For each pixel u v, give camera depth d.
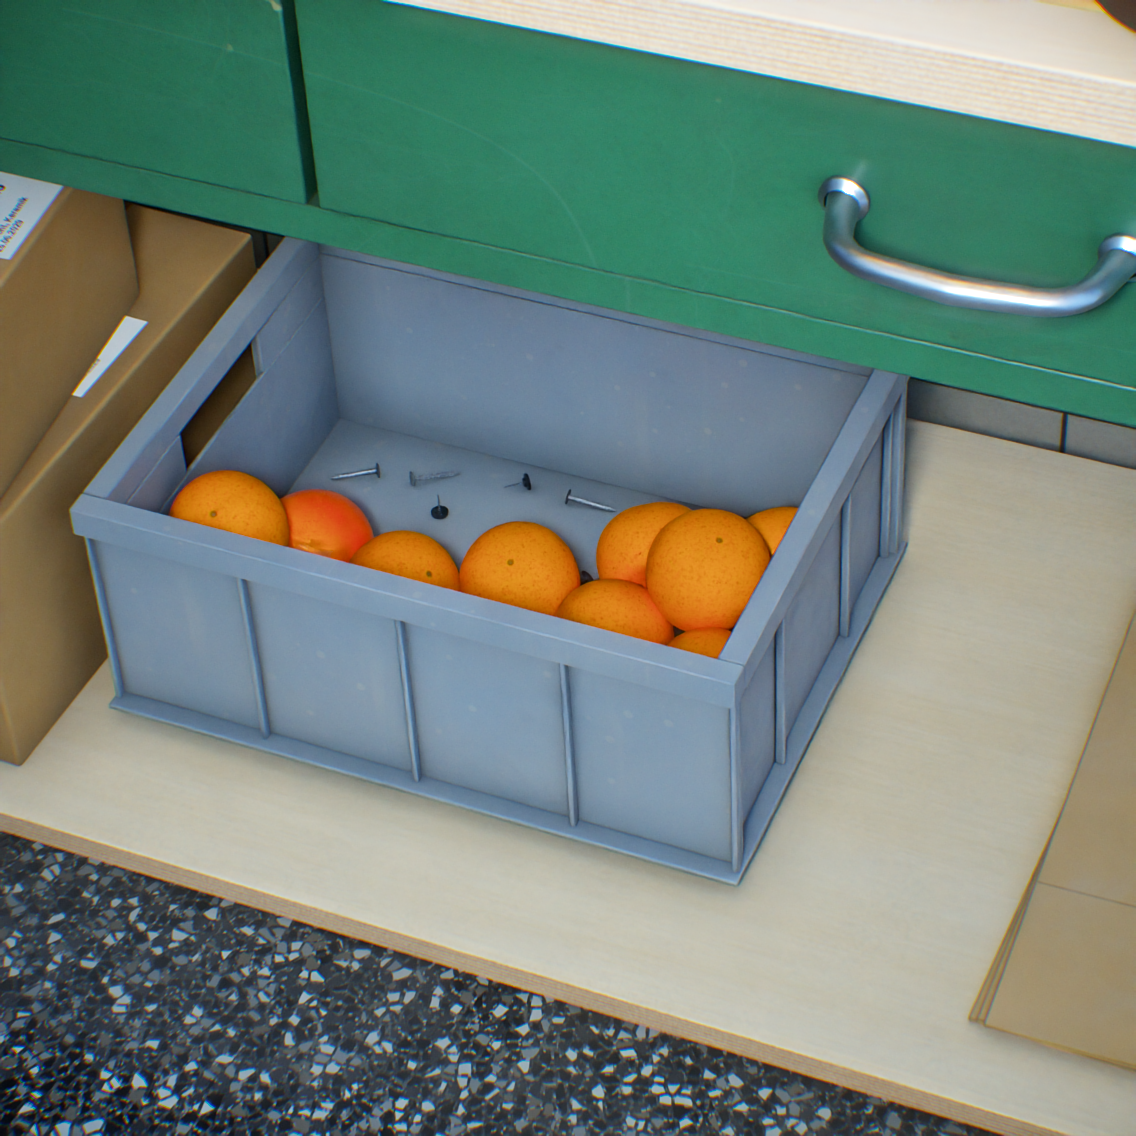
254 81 1.261
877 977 1.672
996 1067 1.624
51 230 1.737
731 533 1.766
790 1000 1.663
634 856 1.728
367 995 1.935
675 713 1.655
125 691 1.842
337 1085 1.884
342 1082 1.886
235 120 1.280
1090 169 1.125
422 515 1.947
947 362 1.216
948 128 1.138
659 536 1.778
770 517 1.823
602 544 1.838
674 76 1.173
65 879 2.019
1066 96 1.079
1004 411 2.098
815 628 1.790
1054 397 1.206
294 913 1.740
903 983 1.668
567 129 1.211
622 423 1.920
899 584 1.900
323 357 1.970
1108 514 1.939
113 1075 1.898
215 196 1.319
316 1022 1.921
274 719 1.799
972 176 1.148
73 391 1.803
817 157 1.171
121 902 2.002
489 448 1.982
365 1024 1.918
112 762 1.818
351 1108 1.871
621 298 1.263
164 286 1.878
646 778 1.699
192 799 1.793
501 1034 1.907
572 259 1.255
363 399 1.999
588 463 1.954
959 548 1.922
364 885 1.738
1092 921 1.680
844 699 1.829
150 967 1.960
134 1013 1.933
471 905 1.723
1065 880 1.703
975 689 1.830
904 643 1.862
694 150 1.193
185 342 1.870
